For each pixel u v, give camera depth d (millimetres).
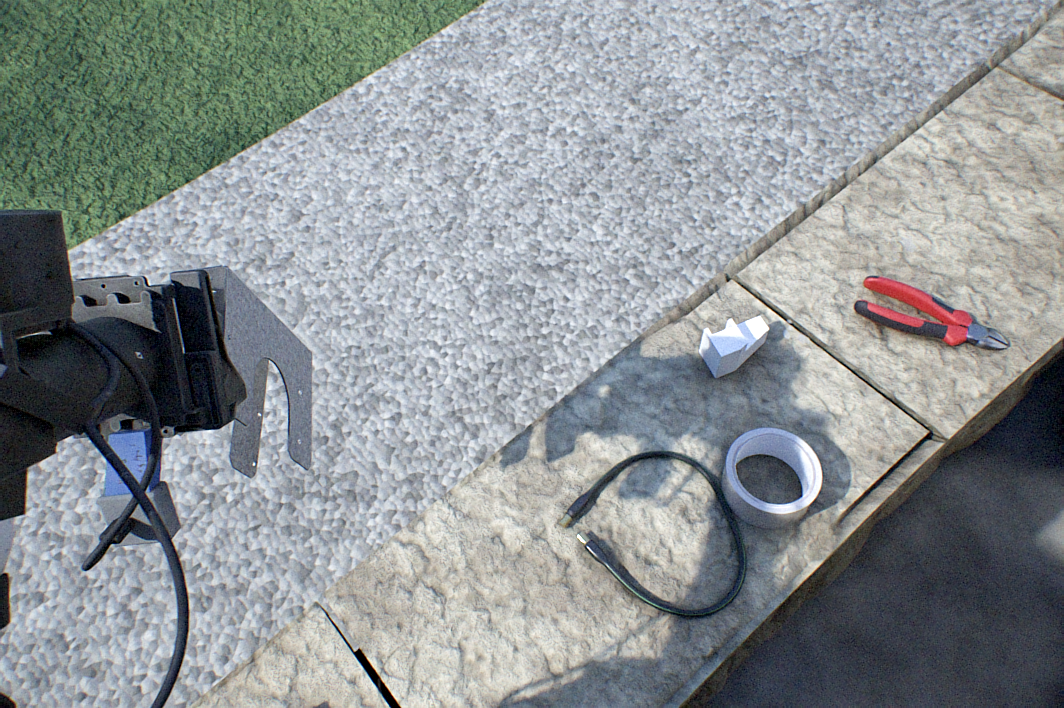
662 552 916
